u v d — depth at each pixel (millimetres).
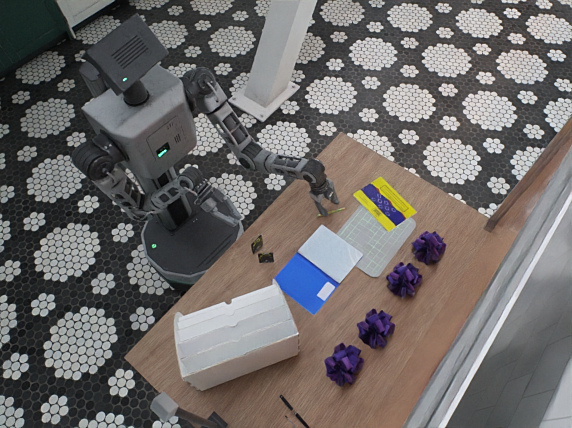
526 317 1397
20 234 2486
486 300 574
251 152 1605
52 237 2474
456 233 1606
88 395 2042
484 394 1300
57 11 3115
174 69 3174
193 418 989
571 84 3056
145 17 3486
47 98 3036
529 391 1001
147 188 1842
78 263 2389
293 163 1501
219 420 1283
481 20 3426
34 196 2618
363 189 1700
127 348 2152
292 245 1587
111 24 3445
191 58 3232
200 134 2854
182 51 3273
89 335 2186
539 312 1303
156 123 1349
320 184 1479
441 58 3206
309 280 1514
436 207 1664
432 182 2642
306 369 1365
